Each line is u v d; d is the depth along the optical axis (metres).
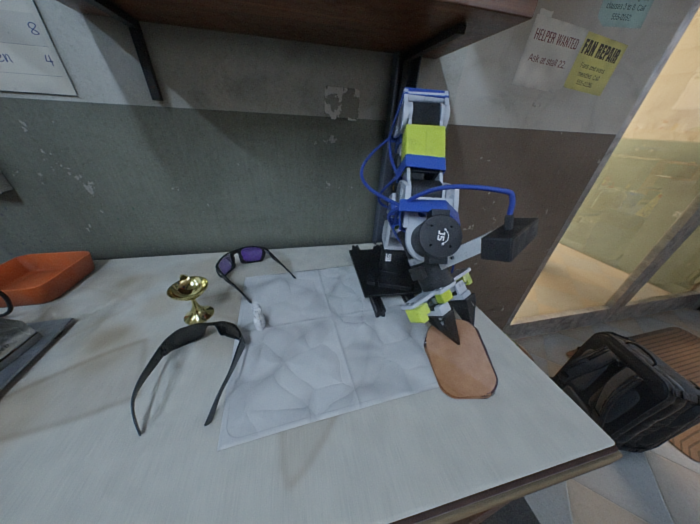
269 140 0.553
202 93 0.482
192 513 0.222
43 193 0.510
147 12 0.374
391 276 0.527
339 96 0.538
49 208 0.526
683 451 0.964
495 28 0.364
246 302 0.481
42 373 0.333
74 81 0.433
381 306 0.460
